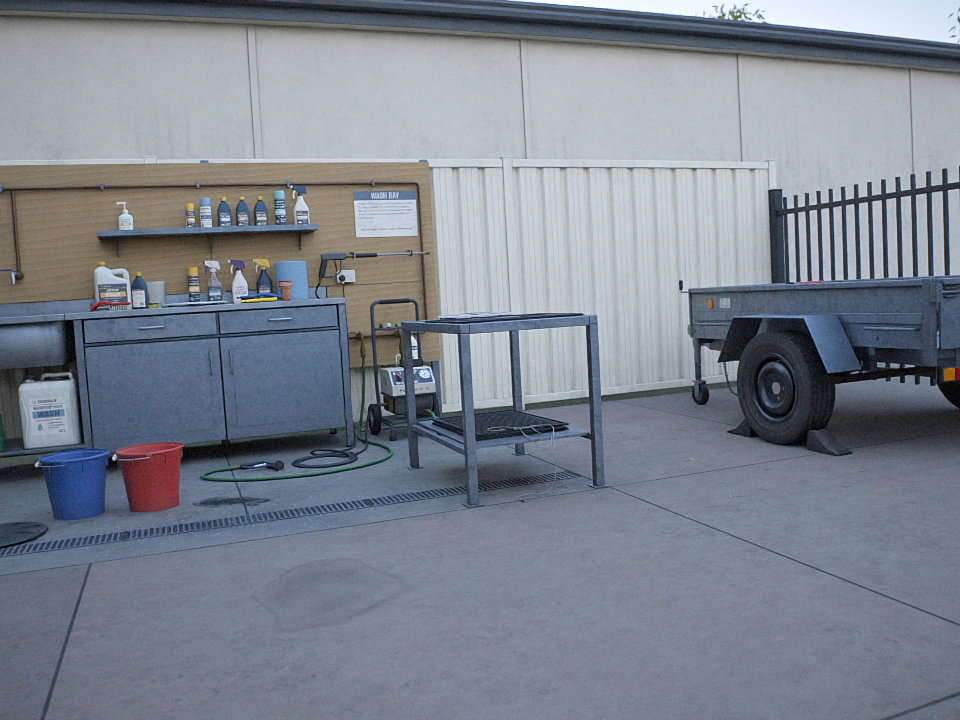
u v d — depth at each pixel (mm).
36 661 2019
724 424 4900
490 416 4026
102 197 4838
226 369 4574
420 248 5546
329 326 4903
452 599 2324
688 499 3253
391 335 5478
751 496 3238
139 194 4910
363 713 1698
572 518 3082
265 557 2803
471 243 5784
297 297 5023
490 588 2395
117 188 4865
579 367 6132
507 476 3851
